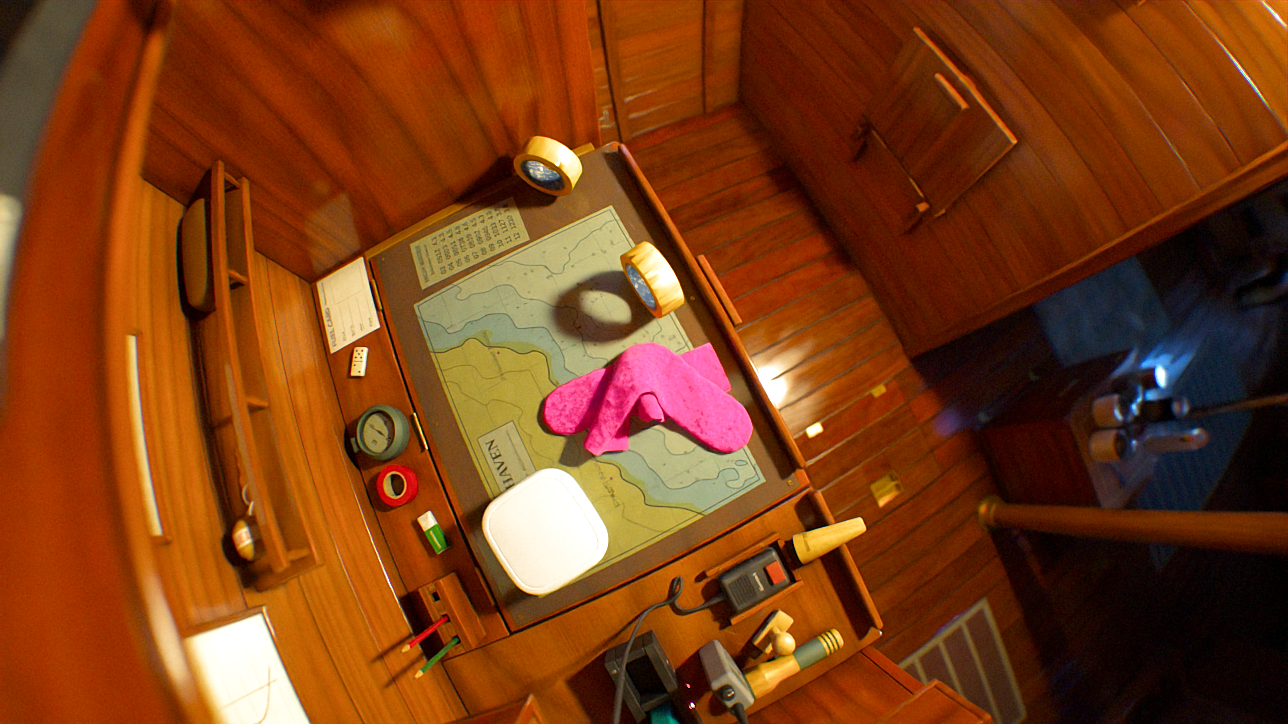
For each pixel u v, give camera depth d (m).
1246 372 1.537
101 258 0.113
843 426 1.507
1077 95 0.590
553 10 0.481
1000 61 0.711
